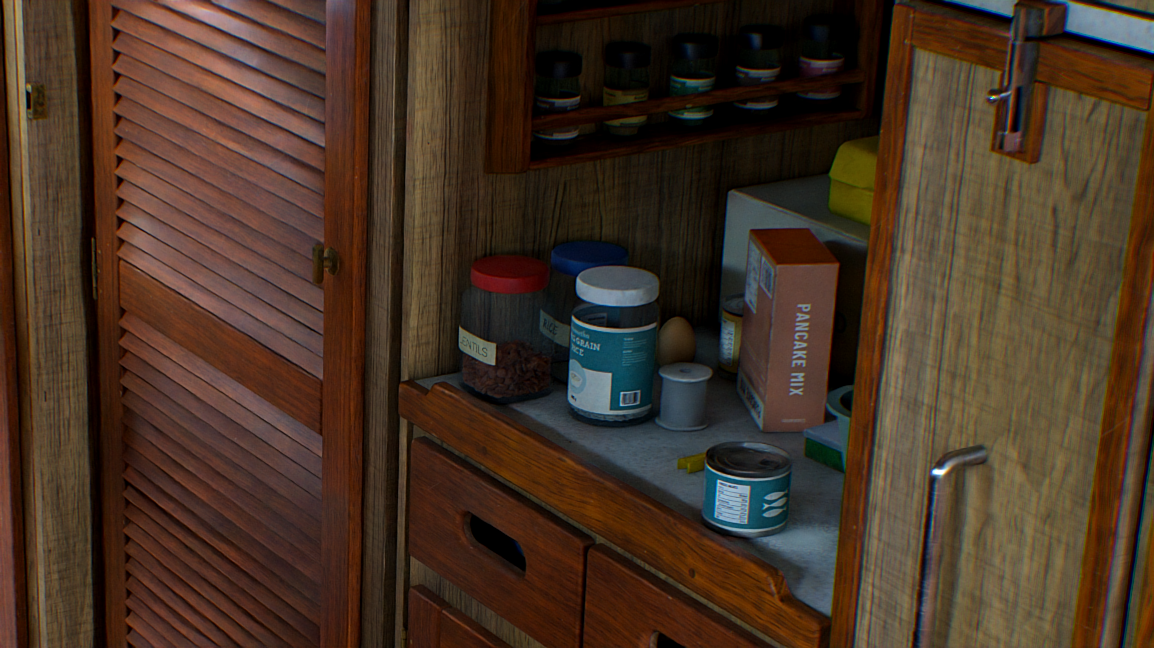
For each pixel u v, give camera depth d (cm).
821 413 244.6
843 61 265.4
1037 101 174.1
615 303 241.3
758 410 246.4
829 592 211.8
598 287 241.4
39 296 316.4
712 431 245.2
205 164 284.9
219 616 303.0
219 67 276.6
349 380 263.9
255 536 289.5
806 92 265.7
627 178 262.2
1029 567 183.6
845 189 256.2
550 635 240.7
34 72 306.0
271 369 278.6
